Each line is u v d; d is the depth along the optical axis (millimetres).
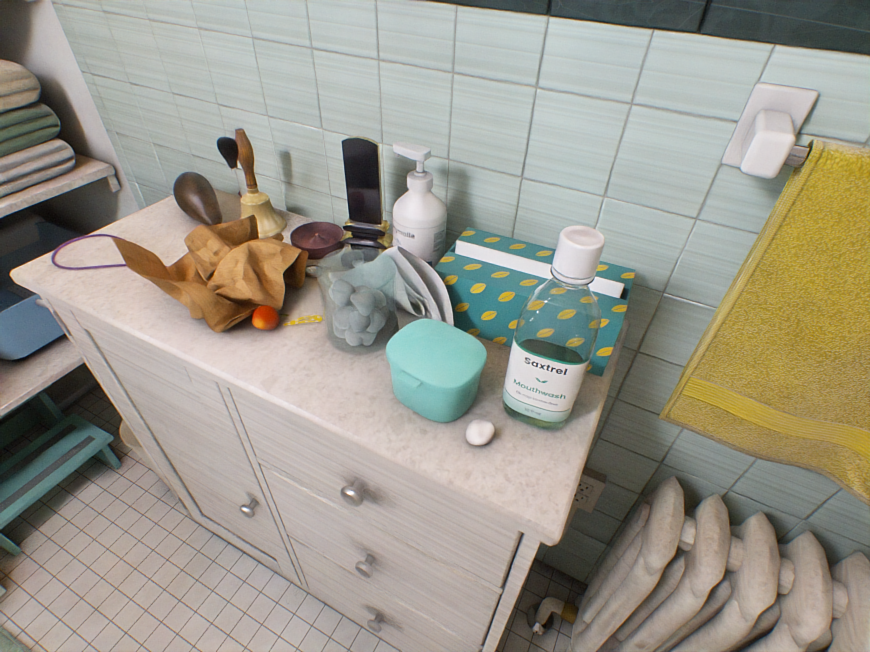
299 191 832
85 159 1063
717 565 636
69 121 1039
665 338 671
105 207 1189
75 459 1246
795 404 541
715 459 759
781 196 456
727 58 458
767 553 641
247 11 668
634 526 835
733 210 534
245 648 1059
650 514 701
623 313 525
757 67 452
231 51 722
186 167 937
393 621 889
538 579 1192
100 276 678
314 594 1068
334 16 614
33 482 1192
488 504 444
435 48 579
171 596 1132
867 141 448
